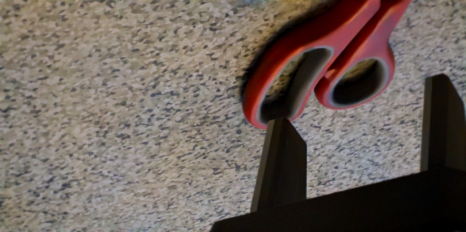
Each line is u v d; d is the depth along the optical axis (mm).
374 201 384
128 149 532
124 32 449
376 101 574
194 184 587
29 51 439
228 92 517
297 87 519
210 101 519
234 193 612
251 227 405
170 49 471
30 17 421
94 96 483
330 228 386
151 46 464
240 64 499
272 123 462
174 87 498
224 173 587
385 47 506
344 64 508
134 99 495
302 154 464
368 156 628
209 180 588
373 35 493
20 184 527
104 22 439
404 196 379
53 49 444
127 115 505
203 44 476
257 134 562
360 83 546
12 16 417
